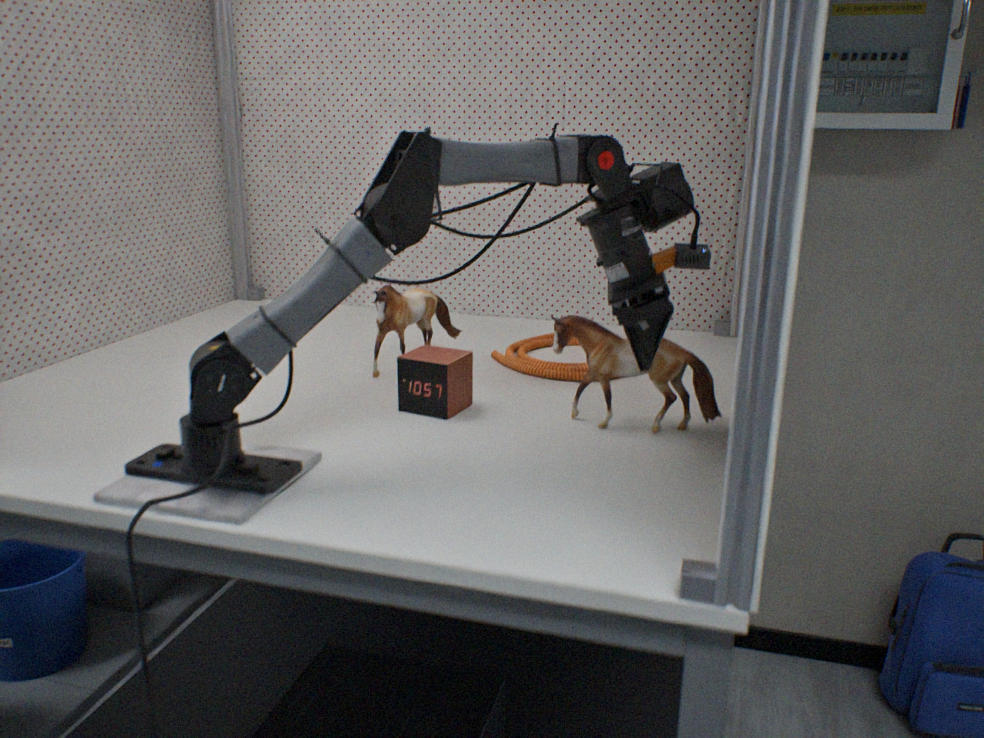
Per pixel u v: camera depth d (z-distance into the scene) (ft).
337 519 2.827
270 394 4.092
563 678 5.397
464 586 2.552
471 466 3.268
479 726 4.115
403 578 2.647
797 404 6.335
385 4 5.391
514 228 5.560
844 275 5.994
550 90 5.252
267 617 6.023
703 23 4.905
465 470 3.230
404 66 5.467
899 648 6.046
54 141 4.434
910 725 6.103
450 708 4.239
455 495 3.015
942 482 6.209
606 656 5.622
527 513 2.883
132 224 5.066
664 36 4.983
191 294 5.686
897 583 6.510
